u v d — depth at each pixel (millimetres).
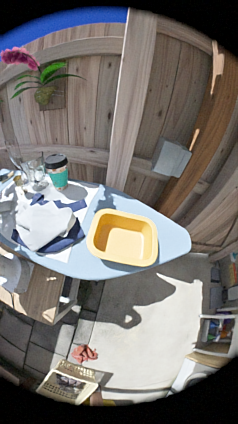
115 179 476
